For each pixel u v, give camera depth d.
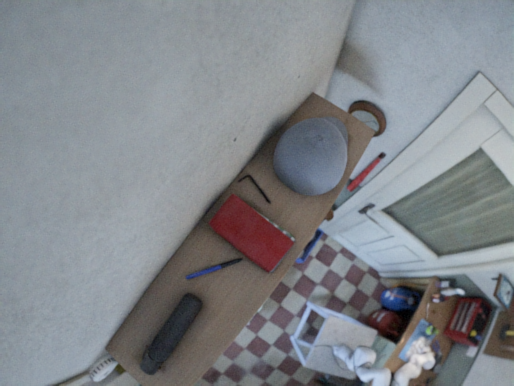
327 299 2.109
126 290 0.379
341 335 1.327
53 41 0.075
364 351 0.968
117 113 0.168
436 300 1.210
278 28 0.284
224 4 0.176
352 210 1.533
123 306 0.401
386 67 0.561
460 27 0.289
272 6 0.234
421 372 1.087
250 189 0.554
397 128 0.729
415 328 1.217
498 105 0.345
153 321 0.446
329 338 1.322
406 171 0.880
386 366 1.135
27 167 0.107
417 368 0.826
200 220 0.531
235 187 0.555
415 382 1.062
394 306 1.800
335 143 0.478
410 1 0.331
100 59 0.118
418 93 0.551
